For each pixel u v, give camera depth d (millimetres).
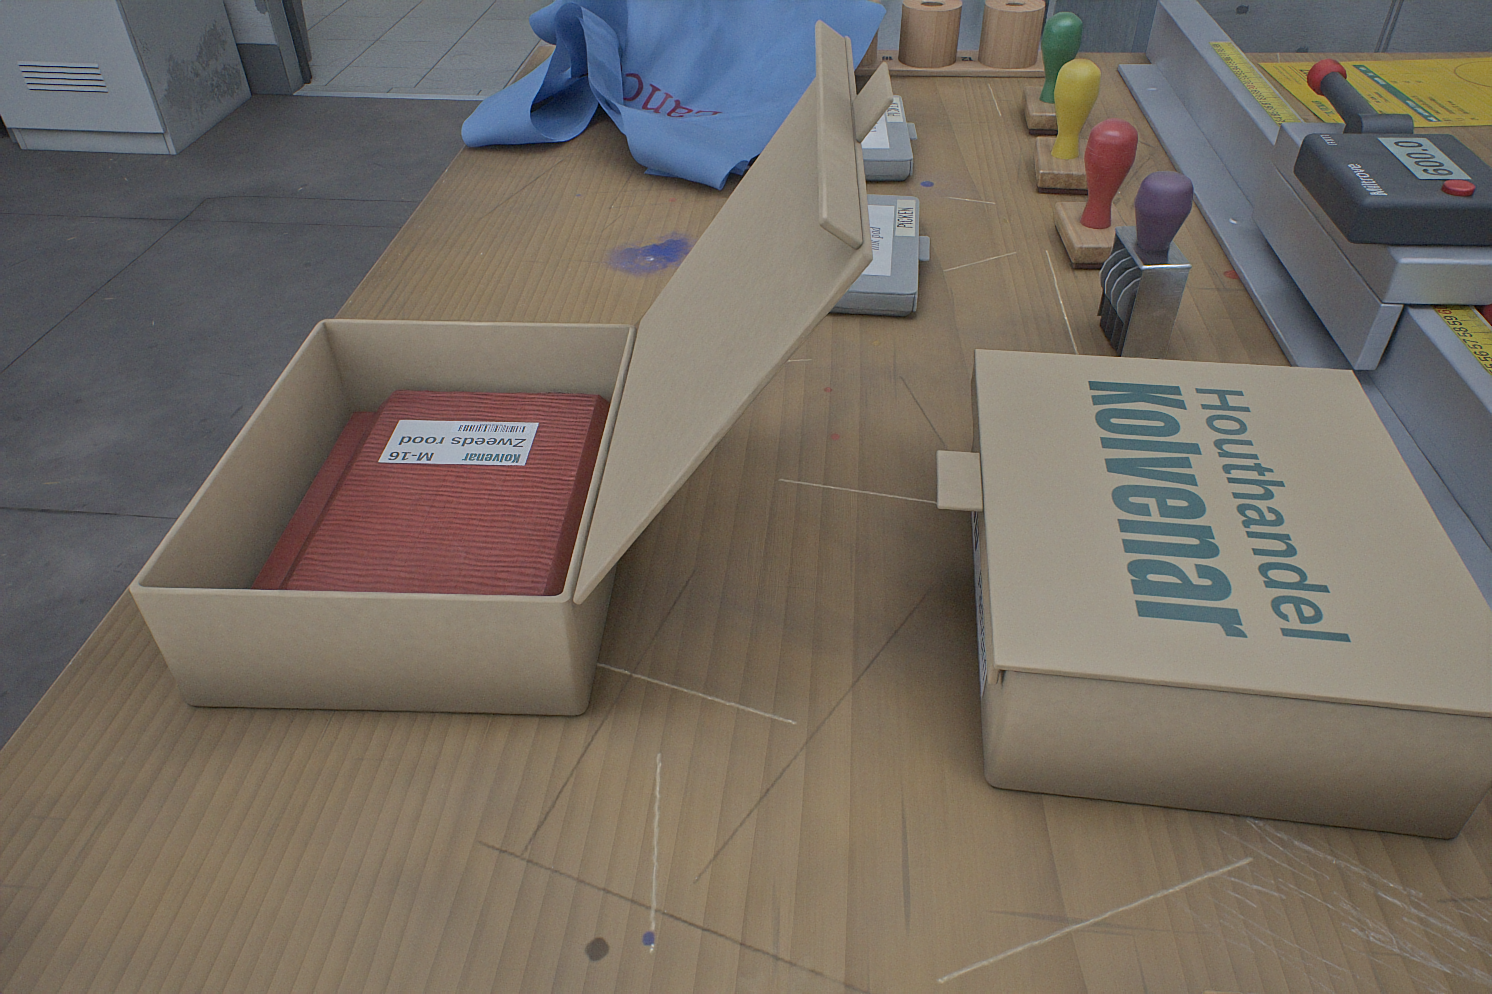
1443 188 481
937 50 881
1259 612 323
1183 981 297
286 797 346
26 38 2953
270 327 2369
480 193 716
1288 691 300
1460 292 485
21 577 1750
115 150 3153
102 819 341
